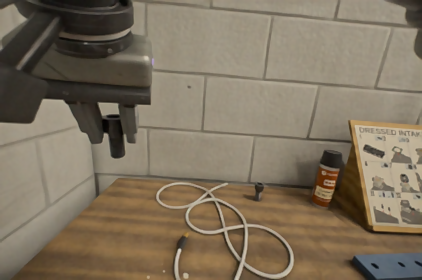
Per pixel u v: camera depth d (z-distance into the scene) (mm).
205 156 659
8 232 380
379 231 480
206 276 327
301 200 597
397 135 561
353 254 401
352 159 587
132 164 662
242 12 545
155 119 621
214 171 675
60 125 495
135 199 532
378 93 611
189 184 631
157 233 415
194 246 388
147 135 638
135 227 427
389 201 500
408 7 54
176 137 639
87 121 184
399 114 630
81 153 587
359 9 546
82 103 167
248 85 597
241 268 337
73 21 101
